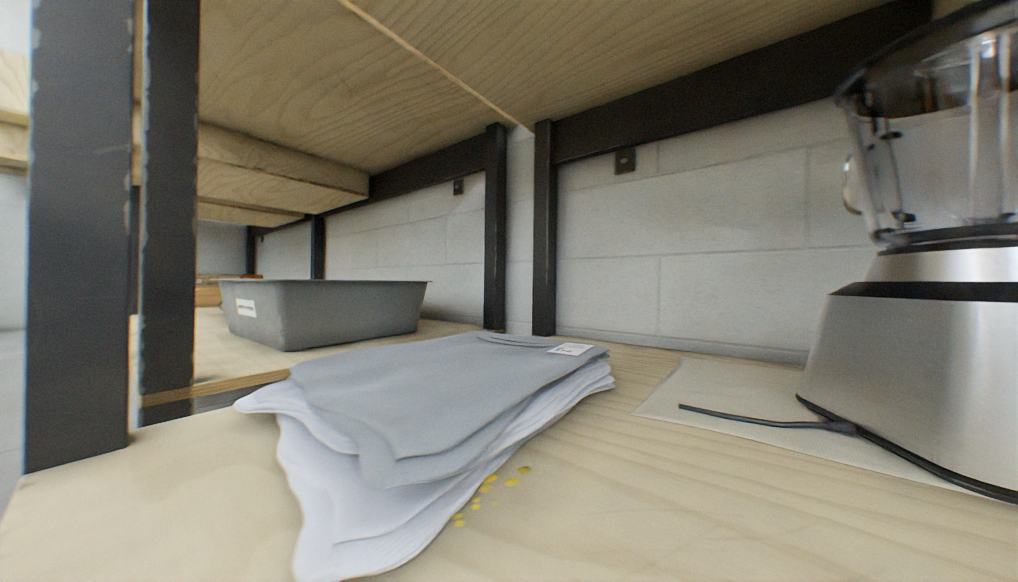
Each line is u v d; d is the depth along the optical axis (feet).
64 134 0.639
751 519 0.507
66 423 0.644
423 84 2.040
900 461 0.674
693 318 1.787
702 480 0.607
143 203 1.038
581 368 1.113
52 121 0.628
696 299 1.779
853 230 1.405
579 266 2.226
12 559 0.424
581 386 0.976
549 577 0.405
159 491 0.563
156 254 1.061
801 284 1.509
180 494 0.556
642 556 0.437
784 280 1.547
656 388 1.130
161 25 1.066
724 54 1.586
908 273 0.734
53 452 0.633
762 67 1.532
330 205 4.068
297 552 0.418
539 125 2.253
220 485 0.581
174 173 1.093
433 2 1.304
